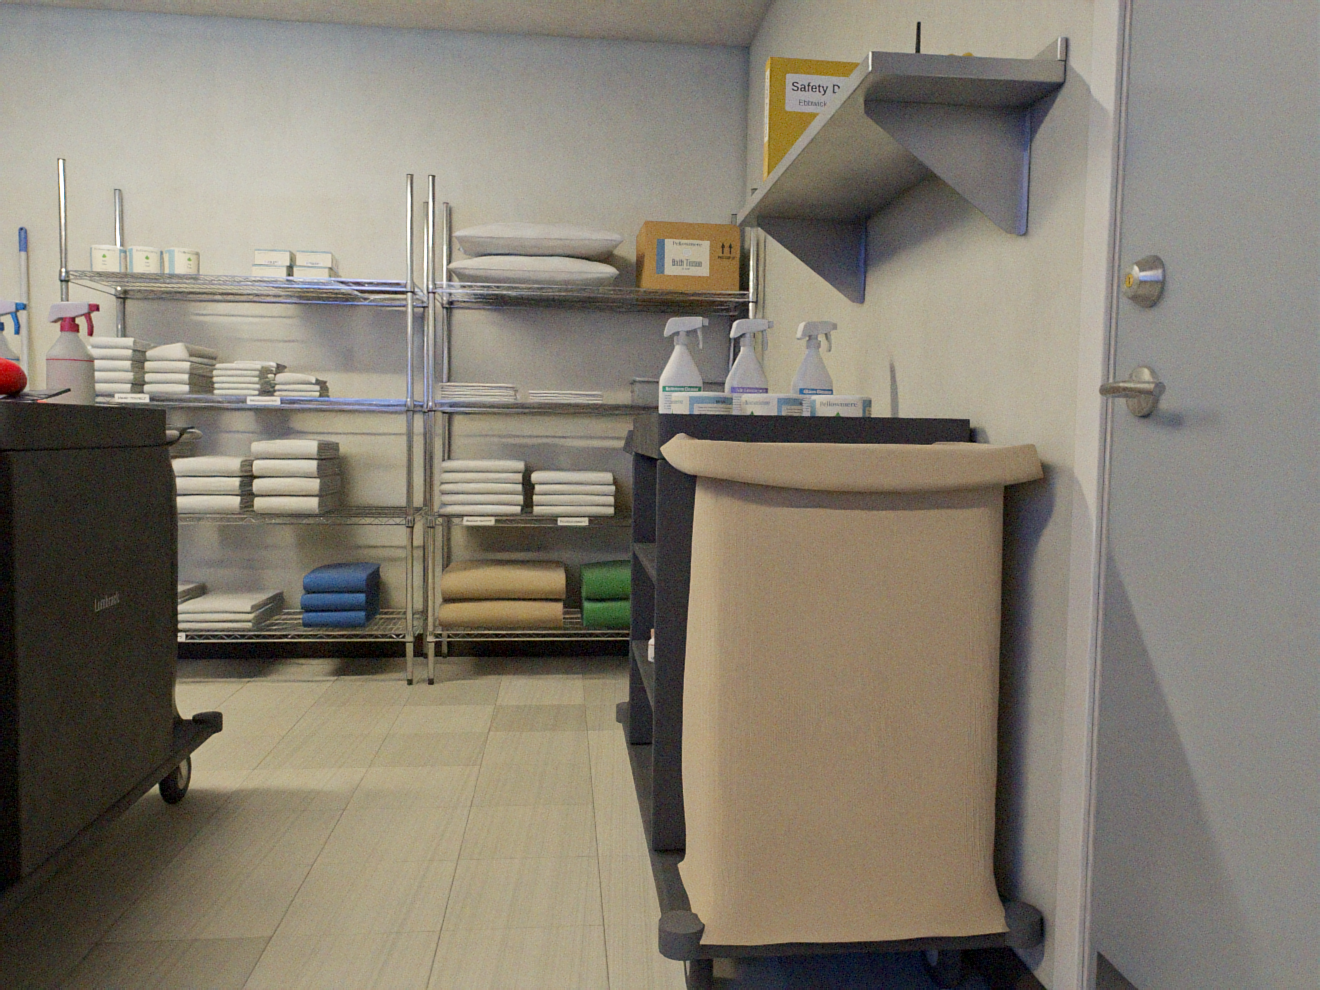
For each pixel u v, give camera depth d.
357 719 3.166
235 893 1.979
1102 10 1.355
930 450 1.414
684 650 1.714
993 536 1.473
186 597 3.699
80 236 3.813
